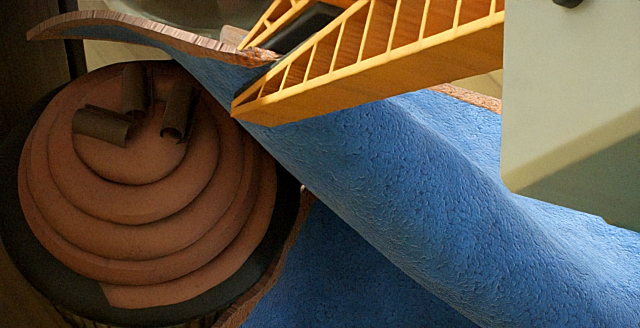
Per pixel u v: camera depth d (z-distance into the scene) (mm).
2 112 384
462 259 328
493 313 336
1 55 365
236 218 345
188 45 306
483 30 228
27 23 363
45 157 343
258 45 303
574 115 165
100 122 334
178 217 336
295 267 380
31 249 347
